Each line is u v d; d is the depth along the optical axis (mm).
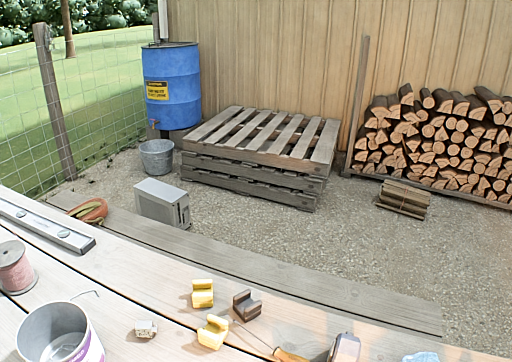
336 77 2695
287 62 2839
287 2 2565
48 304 463
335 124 2625
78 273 661
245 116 2807
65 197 1526
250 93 3172
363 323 530
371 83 2568
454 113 1932
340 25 2457
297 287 1005
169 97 2816
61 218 842
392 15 2212
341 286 996
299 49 2729
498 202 1989
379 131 2232
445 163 2103
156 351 498
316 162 1988
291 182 2126
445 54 2147
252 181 2256
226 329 515
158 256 711
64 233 752
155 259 702
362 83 2145
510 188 1892
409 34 2214
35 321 452
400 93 2201
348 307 917
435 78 2274
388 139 2400
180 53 2645
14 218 814
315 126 2570
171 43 2917
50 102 2224
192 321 555
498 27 1832
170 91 2788
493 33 1874
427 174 2192
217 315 566
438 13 2015
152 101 2888
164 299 601
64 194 1552
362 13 2322
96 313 565
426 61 2252
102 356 466
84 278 646
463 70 2127
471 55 2042
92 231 792
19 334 411
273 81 2998
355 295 957
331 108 2854
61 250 724
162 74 2709
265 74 2998
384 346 482
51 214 859
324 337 512
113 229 1296
